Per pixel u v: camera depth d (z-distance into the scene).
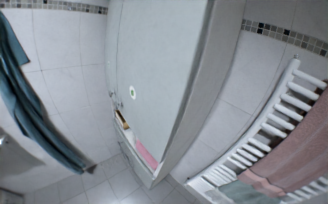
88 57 0.469
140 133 0.270
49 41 0.262
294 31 0.162
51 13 0.217
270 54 0.241
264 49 0.254
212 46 0.130
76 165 0.489
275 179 0.152
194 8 0.091
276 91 0.204
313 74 0.138
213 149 0.473
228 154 0.333
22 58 0.174
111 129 0.818
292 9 0.144
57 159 0.316
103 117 0.707
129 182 0.728
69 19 0.298
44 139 0.274
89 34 0.417
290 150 0.139
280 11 0.175
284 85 0.179
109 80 0.454
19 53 0.157
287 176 0.123
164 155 0.216
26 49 0.182
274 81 0.244
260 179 0.197
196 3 0.087
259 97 0.292
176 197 0.659
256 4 0.226
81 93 0.504
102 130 0.736
